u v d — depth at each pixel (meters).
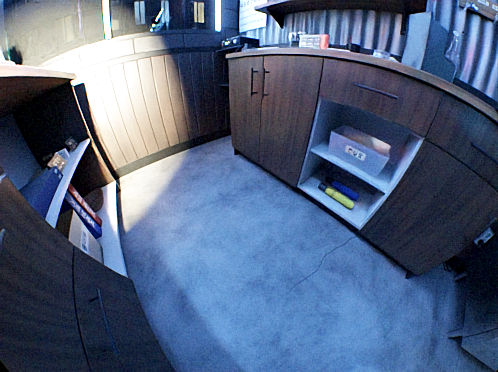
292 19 0.701
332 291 0.526
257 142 1.022
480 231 0.155
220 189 1.030
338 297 0.500
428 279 0.437
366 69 0.363
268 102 0.789
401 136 0.584
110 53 0.569
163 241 0.702
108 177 0.850
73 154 0.482
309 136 0.698
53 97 0.356
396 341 0.267
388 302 0.425
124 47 0.611
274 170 1.010
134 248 0.642
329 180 0.905
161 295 0.490
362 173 0.598
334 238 0.743
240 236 0.762
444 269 0.436
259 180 1.113
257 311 0.480
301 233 0.777
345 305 0.466
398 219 0.471
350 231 0.770
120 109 0.842
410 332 0.270
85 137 0.619
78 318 0.113
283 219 0.851
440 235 0.317
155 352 0.234
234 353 0.343
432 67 0.217
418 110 0.291
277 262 0.654
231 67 0.867
